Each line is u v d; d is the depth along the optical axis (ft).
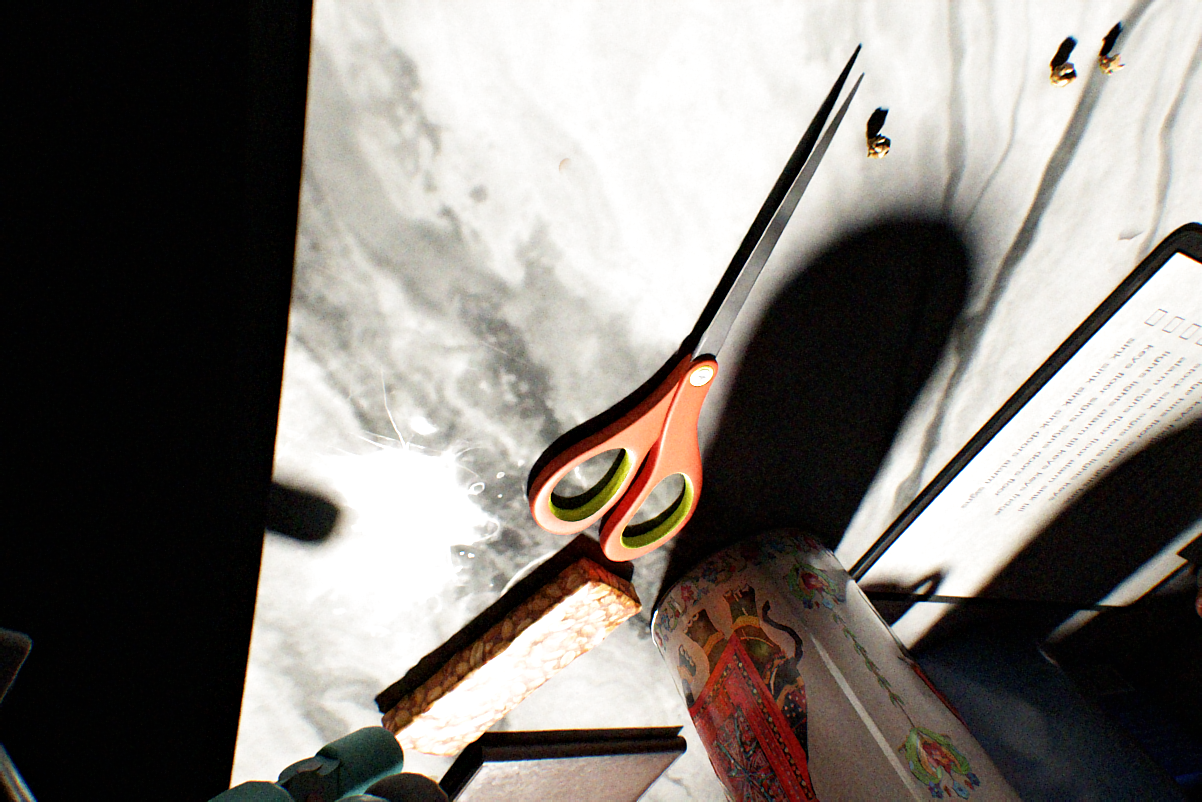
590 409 0.865
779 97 0.698
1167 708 2.693
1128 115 0.868
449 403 0.787
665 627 1.162
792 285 0.853
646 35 0.620
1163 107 0.879
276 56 1.693
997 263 0.951
